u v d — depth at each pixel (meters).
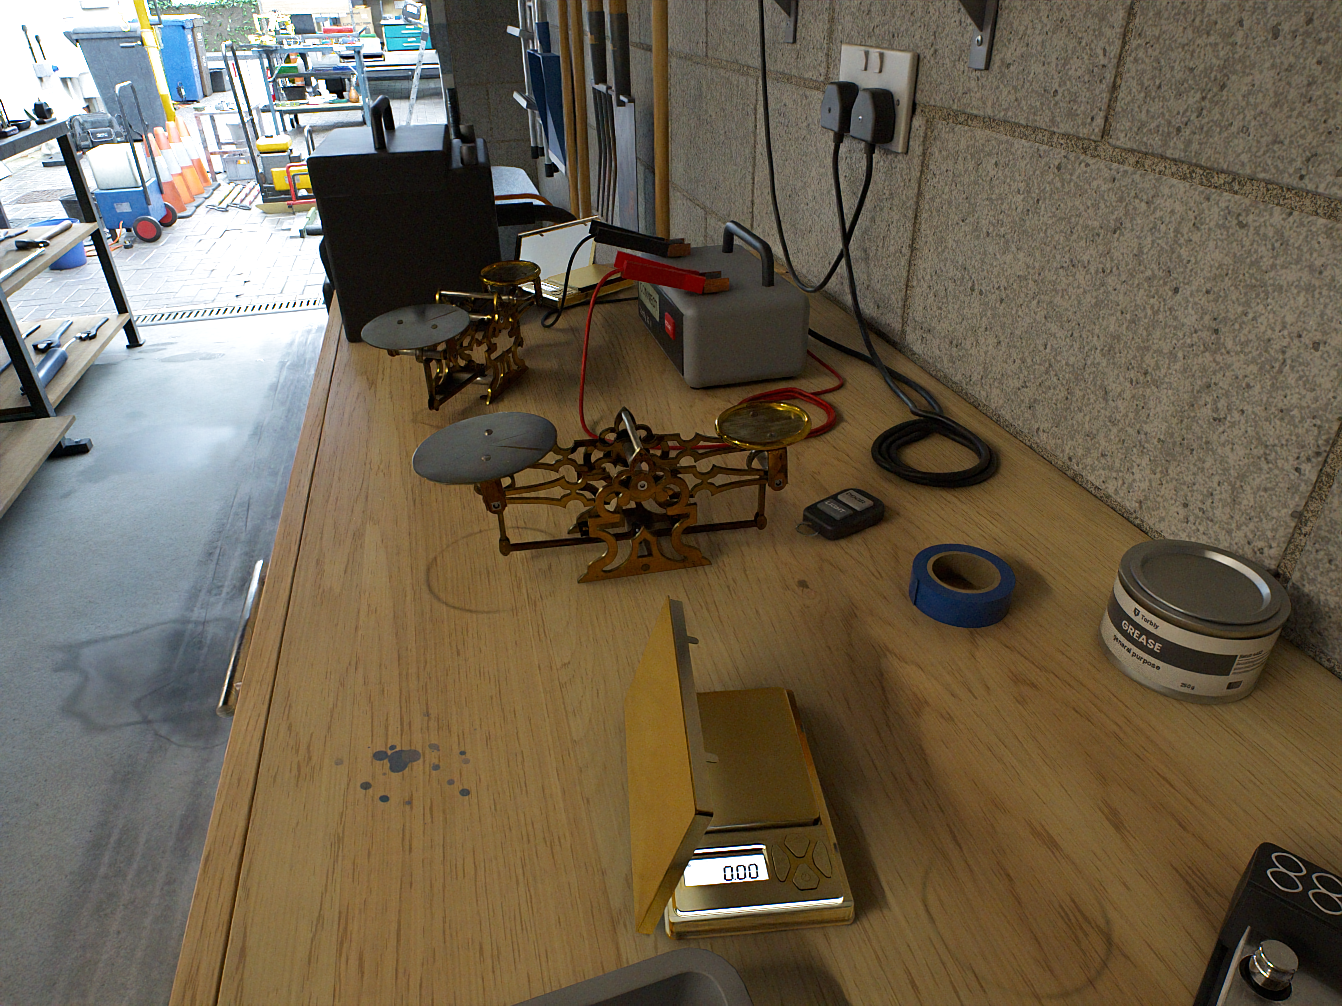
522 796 0.395
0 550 2.174
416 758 0.414
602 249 2.421
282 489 2.424
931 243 0.783
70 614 1.944
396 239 0.859
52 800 1.491
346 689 0.457
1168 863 0.359
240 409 2.895
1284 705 0.437
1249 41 0.449
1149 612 0.435
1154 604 0.431
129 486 2.451
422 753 0.418
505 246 2.711
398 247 0.863
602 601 0.520
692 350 0.754
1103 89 0.553
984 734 0.424
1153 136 0.520
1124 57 0.537
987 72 0.665
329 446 0.701
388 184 0.830
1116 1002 0.310
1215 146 0.479
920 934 0.335
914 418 0.732
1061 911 0.342
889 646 0.481
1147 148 0.525
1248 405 0.484
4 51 7.688
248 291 4.045
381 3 10.959
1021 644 0.481
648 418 0.738
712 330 0.748
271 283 4.154
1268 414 0.473
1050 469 0.653
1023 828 0.376
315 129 8.868
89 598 1.996
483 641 0.489
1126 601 0.449
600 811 0.387
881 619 0.502
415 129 0.954
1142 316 0.551
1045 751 0.414
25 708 1.687
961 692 0.449
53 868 1.373
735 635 0.491
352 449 0.696
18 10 8.074
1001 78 0.650
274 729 0.432
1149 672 0.445
